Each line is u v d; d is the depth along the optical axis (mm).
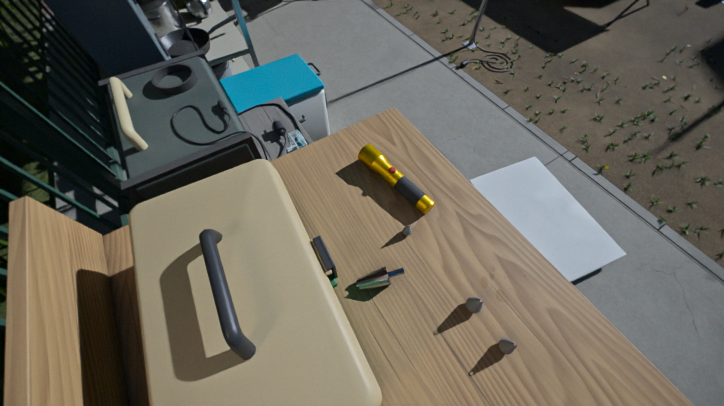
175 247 314
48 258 335
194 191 352
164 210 338
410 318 388
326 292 290
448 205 481
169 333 269
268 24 2326
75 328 321
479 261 430
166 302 284
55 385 270
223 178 363
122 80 737
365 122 584
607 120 1739
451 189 498
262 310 279
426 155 538
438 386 347
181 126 649
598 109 1790
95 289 380
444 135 1678
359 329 381
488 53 2107
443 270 423
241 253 310
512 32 2254
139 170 584
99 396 307
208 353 260
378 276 402
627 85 1911
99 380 317
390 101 1834
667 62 2044
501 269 423
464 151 1613
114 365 346
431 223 463
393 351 367
